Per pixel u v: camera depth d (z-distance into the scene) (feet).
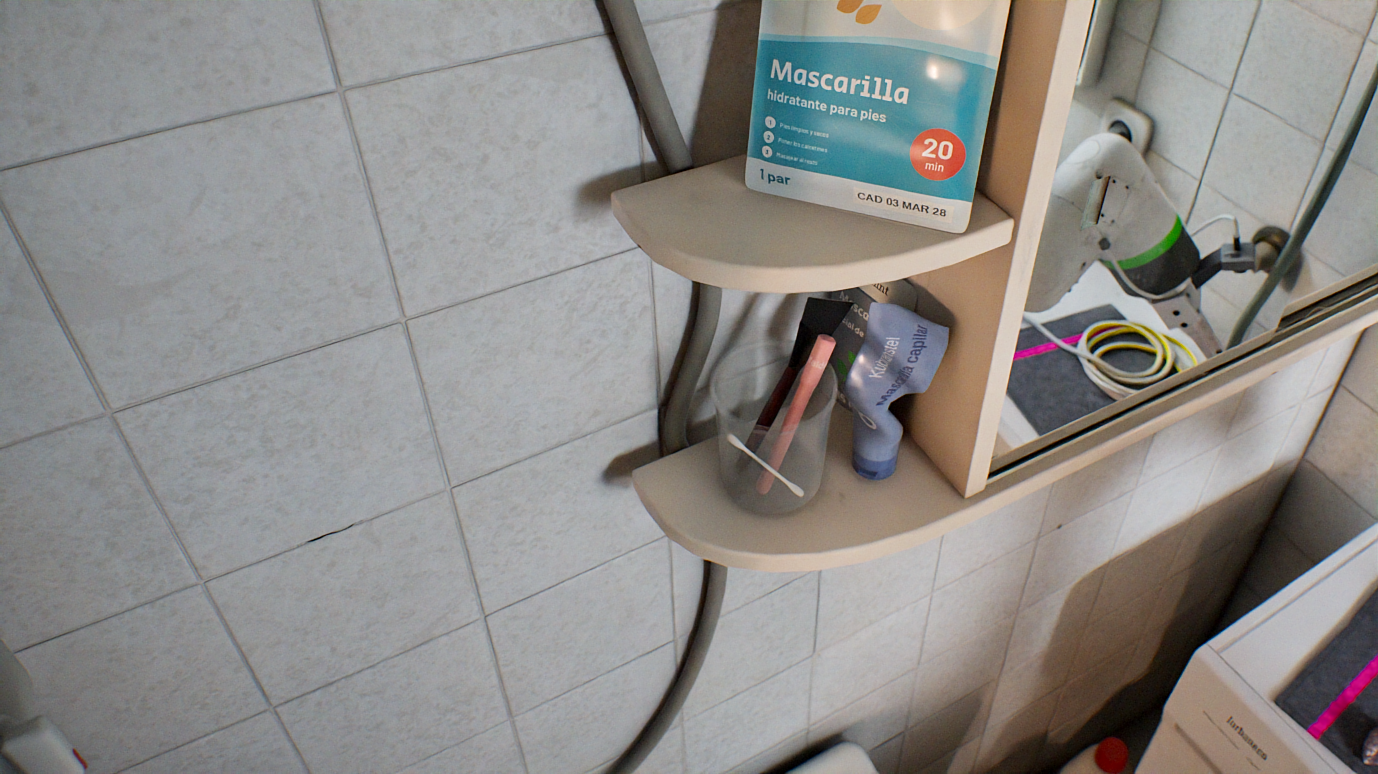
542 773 3.138
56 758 1.202
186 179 1.625
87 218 1.580
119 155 1.553
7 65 1.411
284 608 2.236
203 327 1.780
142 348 1.744
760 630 3.313
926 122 1.792
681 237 1.844
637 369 2.366
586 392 2.326
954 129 1.784
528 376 2.212
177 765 2.341
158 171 1.596
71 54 1.445
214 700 2.284
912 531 2.322
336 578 2.263
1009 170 1.884
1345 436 4.706
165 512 1.950
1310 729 3.597
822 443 2.514
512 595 2.595
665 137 1.966
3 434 1.700
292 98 1.639
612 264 2.151
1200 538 4.898
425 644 2.536
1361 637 3.879
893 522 2.338
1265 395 4.311
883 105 1.808
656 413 2.483
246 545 2.089
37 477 1.776
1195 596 5.354
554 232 2.031
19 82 1.430
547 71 1.828
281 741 2.473
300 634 2.303
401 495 2.222
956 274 2.140
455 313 2.024
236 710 2.336
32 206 1.529
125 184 1.581
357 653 2.430
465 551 2.426
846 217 1.900
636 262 2.181
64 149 1.509
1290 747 3.570
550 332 2.173
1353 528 4.810
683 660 3.179
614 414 2.412
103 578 1.959
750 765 3.828
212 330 1.791
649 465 2.453
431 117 1.770
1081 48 1.710
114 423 1.799
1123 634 5.122
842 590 3.436
